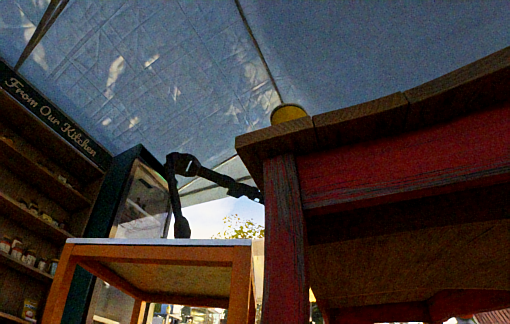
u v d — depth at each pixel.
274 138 0.395
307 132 0.367
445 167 0.258
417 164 0.280
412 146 0.294
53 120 1.677
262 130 0.415
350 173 0.342
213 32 1.782
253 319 0.817
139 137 2.559
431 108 0.275
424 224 0.342
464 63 1.377
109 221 1.796
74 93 2.029
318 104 2.193
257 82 2.224
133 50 1.816
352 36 1.460
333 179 0.356
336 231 0.444
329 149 0.383
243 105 2.419
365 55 1.524
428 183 0.262
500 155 0.236
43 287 1.782
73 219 2.038
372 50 1.479
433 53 1.379
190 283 0.766
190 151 2.810
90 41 1.687
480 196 0.316
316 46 1.639
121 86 2.073
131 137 2.543
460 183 0.246
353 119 0.318
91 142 1.993
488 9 1.200
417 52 1.397
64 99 2.055
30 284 1.691
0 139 1.323
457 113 0.276
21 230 1.688
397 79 1.563
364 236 0.404
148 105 2.274
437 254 0.408
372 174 0.317
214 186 2.867
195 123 2.523
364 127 0.324
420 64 1.441
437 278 0.516
